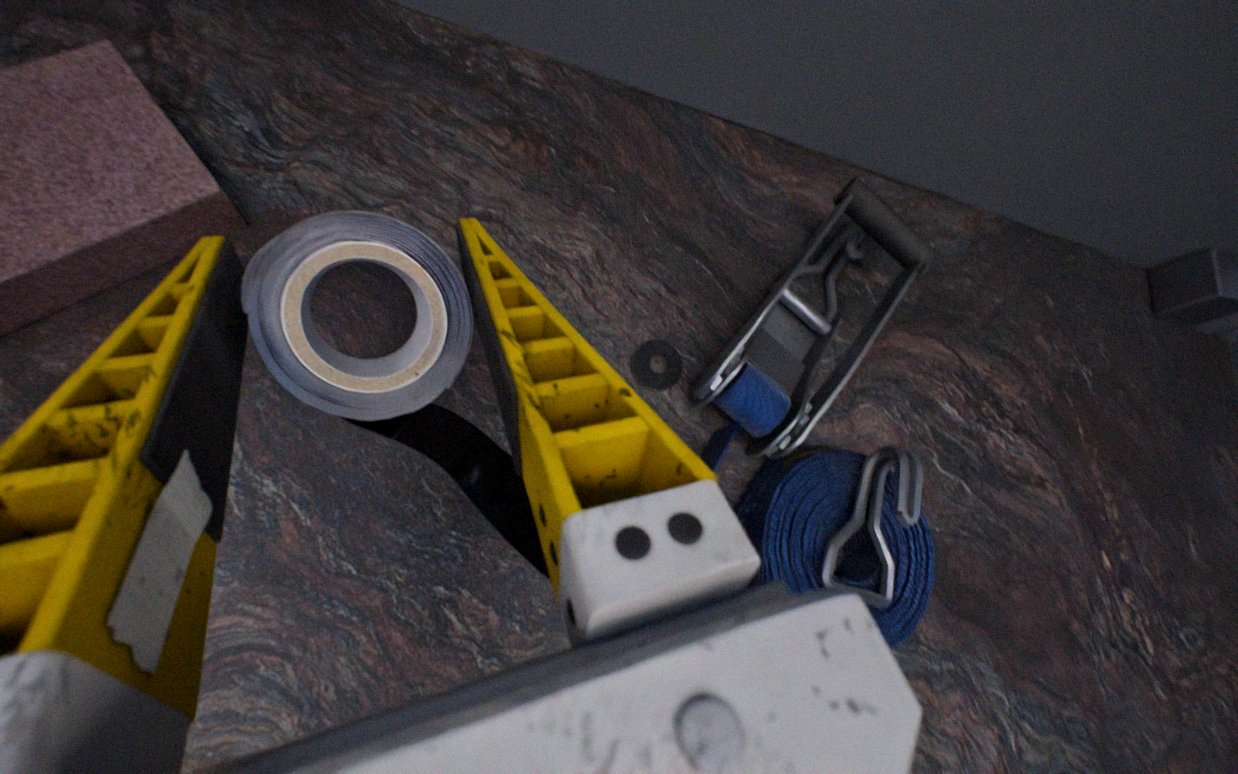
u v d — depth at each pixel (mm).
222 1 229
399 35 250
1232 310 350
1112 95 252
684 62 263
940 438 291
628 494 87
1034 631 281
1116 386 341
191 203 186
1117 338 352
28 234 170
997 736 261
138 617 60
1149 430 342
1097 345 345
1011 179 312
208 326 92
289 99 228
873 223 247
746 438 257
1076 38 229
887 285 304
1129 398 343
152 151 186
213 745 176
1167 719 295
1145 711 291
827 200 304
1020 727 266
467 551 210
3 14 204
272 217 216
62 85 182
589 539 61
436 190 239
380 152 235
